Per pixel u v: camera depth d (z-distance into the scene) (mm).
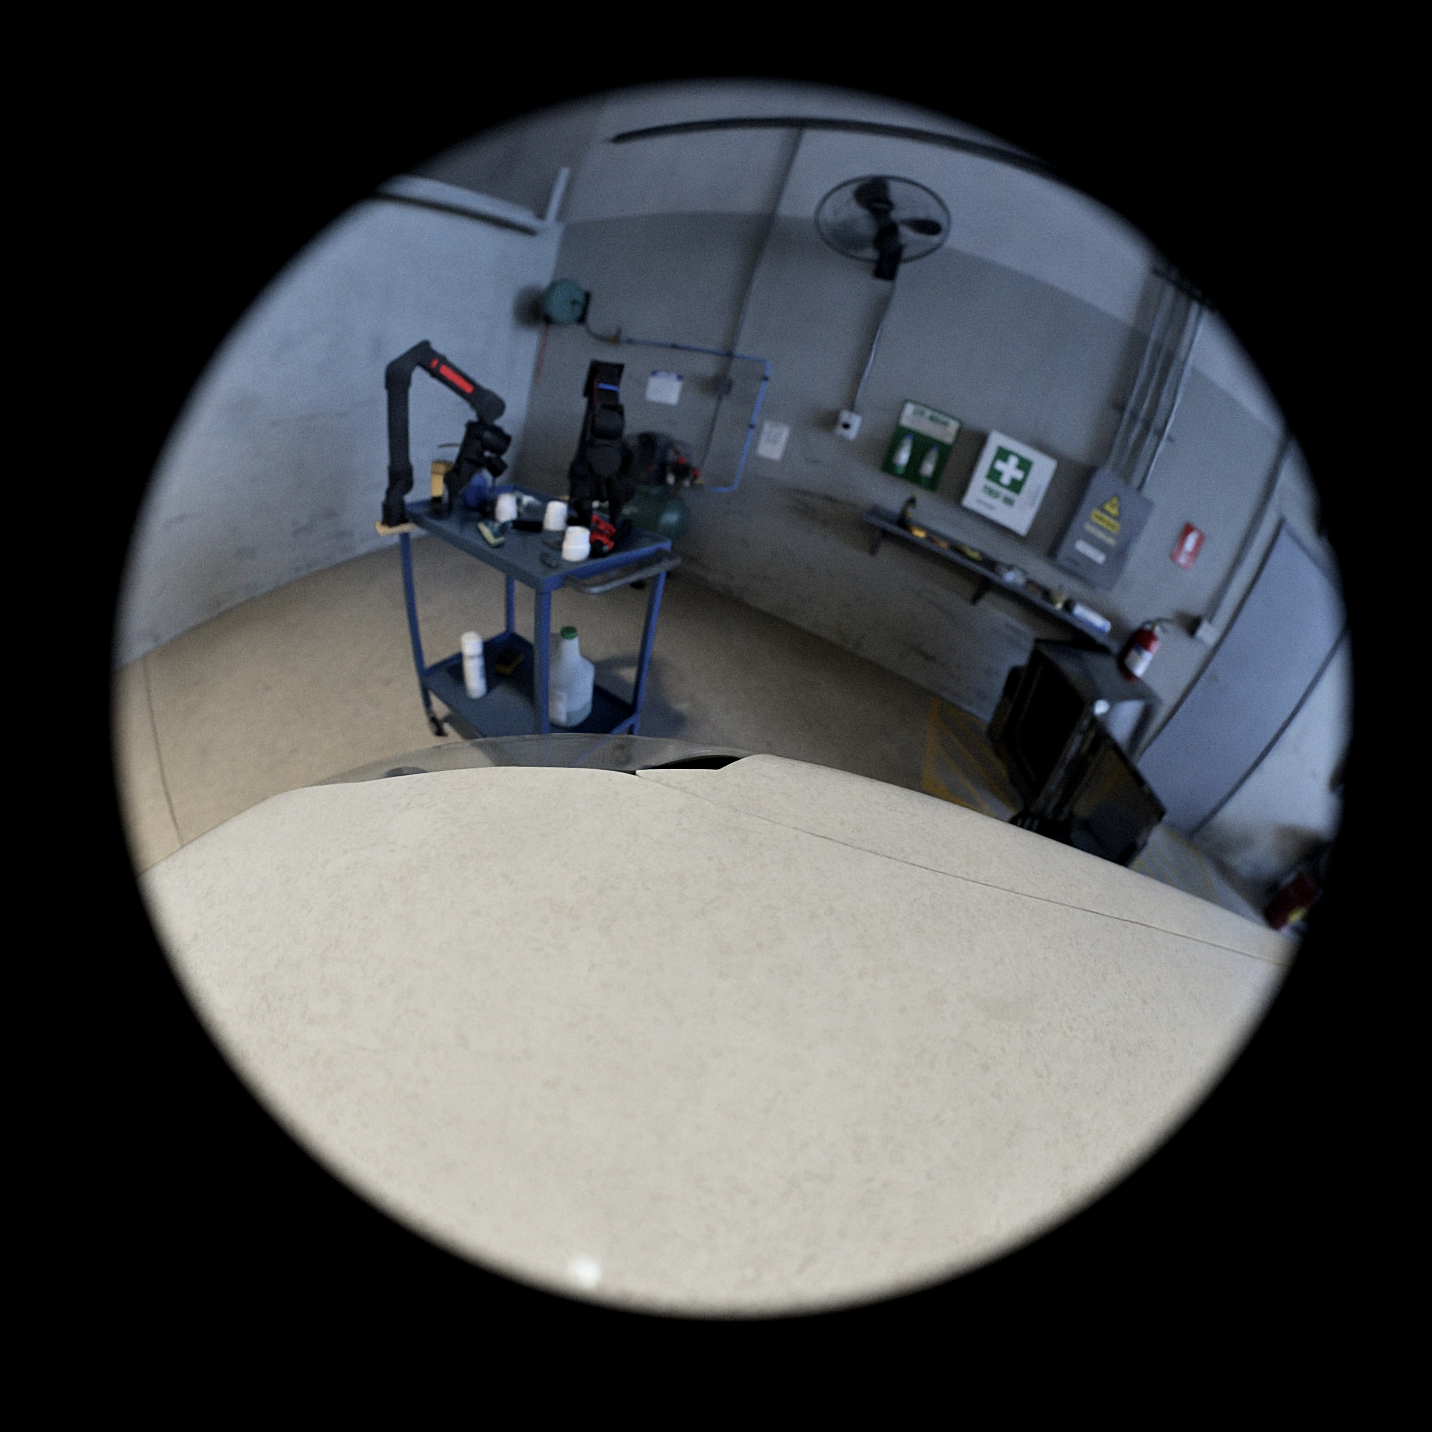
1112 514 1597
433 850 301
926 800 462
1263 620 1369
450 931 243
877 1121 170
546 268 2151
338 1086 126
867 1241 106
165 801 693
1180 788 2020
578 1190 123
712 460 2540
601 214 1861
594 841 342
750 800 423
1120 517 1581
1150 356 1172
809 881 333
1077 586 1945
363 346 1489
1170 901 329
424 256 1397
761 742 1830
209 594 1323
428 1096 145
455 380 718
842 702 2236
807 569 2627
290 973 171
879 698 2369
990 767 2117
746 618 2724
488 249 1695
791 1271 94
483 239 1611
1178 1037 179
